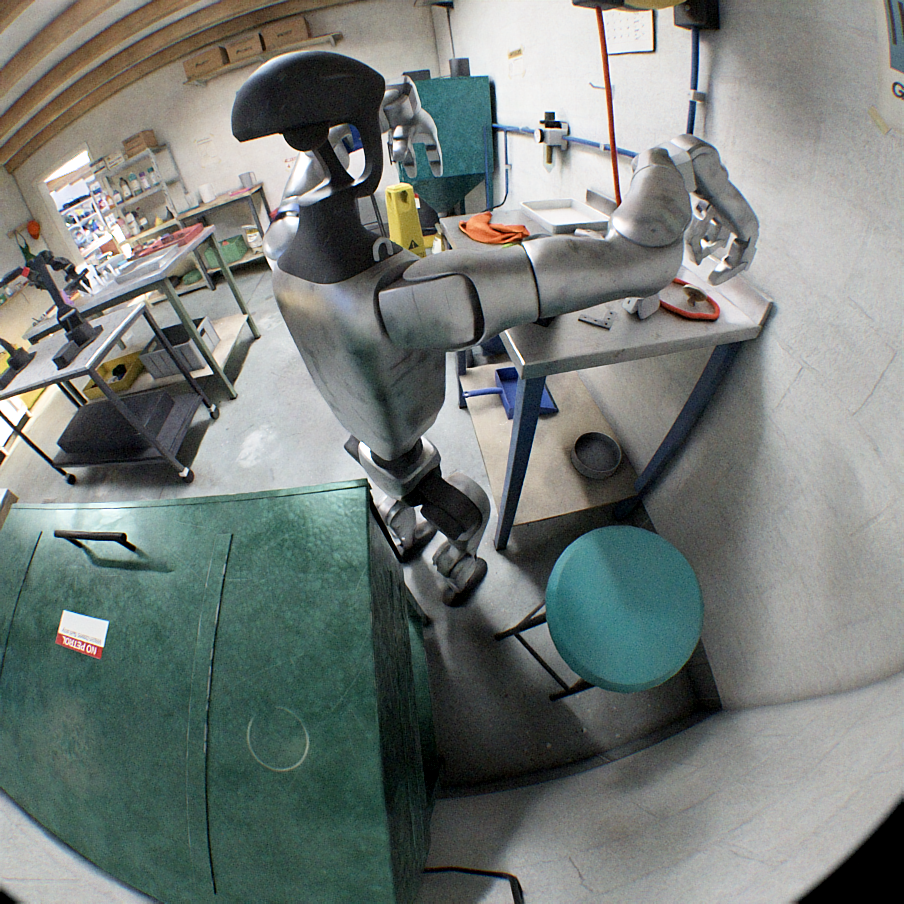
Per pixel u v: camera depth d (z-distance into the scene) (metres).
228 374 2.166
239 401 1.945
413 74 1.519
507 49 1.189
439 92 1.498
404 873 0.139
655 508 0.953
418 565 1.149
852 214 0.223
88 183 2.332
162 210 3.052
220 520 0.387
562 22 0.742
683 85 0.465
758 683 0.409
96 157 2.441
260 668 0.260
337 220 0.299
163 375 1.878
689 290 0.543
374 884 0.105
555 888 0.125
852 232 0.235
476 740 0.713
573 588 0.502
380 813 0.160
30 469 1.796
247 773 0.184
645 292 0.243
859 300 0.255
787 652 0.357
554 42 0.843
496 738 0.708
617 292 0.241
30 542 0.372
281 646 0.276
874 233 0.192
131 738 0.191
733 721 0.391
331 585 0.318
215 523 0.384
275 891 0.089
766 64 0.245
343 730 0.217
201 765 0.182
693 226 0.316
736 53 0.291
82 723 0.188
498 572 1.086
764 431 0.512
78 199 5.968
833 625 0.261
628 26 0.503
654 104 0.579
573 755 0.619
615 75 0.658
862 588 0.220
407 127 0.506
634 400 1.030
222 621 0.295
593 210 0.899
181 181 2.859
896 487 0.191
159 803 0.142
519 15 0.954
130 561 0.350
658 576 0.476
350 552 0.342
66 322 1.074
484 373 1.485
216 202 2.717
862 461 0.270
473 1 1.275
